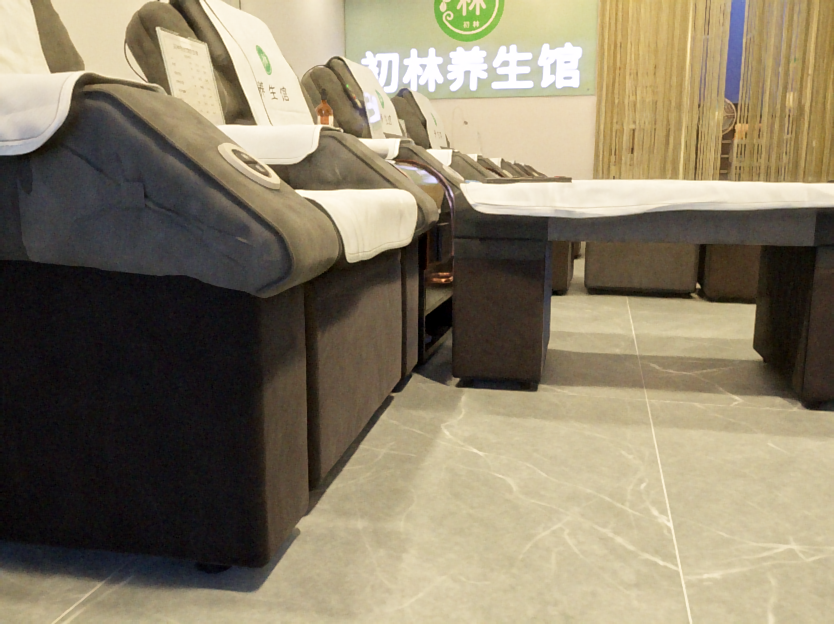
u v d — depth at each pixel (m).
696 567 0.813
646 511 0.950
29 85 0.698
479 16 5.908
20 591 0.763
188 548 0.765
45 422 0.770
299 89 2.690
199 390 0.731
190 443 0.742
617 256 2.643
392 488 1.018
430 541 0.870
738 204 1.305
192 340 0.724
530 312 1.441
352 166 1.393
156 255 0.708
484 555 0.838
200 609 0.732
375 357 1.199
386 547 0.856
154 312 0.727
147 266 0.714
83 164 0.708
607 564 0.819
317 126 1.403
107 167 0.703
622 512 0.947
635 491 1.010
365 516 0.934
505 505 0.966
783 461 1.118
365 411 1.142
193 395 0.733
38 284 0.745
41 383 0.763
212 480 0.745
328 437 0.954
